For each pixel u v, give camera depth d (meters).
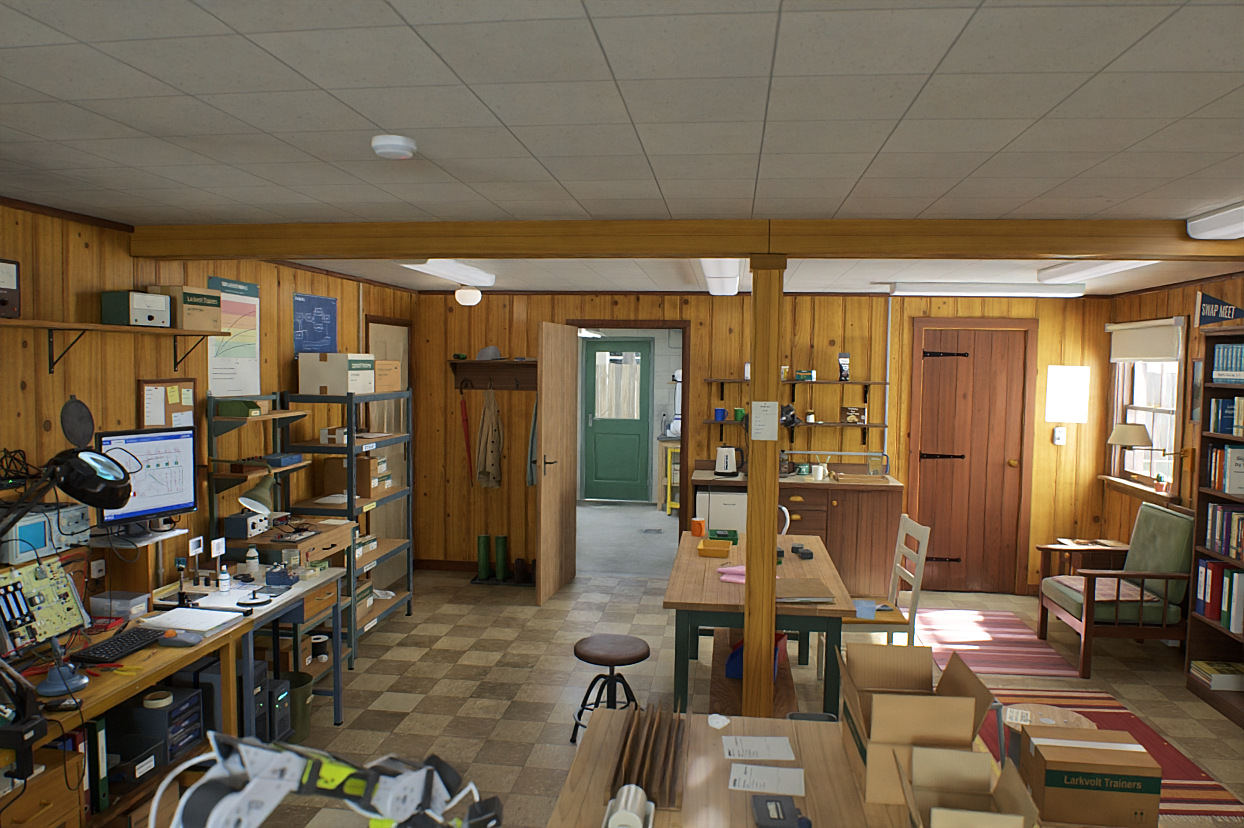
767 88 1.690
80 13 1.332
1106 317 6.222
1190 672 4.451
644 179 2.562
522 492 6.831
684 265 4.831
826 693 3.538
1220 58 1.453
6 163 2.390
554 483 6.195
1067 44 1.416
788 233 3.226
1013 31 1.369
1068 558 5.615
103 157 2.322
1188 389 5.133
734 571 3.986
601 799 1.614
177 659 2.698
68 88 1.714
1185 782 3.466
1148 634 4.616
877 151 2.174
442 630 5.402
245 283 4.429
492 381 6.790
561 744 3.814
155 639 2.835
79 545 2.698
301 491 5.073
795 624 3.557
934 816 1.291
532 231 3.344
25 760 2.063
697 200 2.883
